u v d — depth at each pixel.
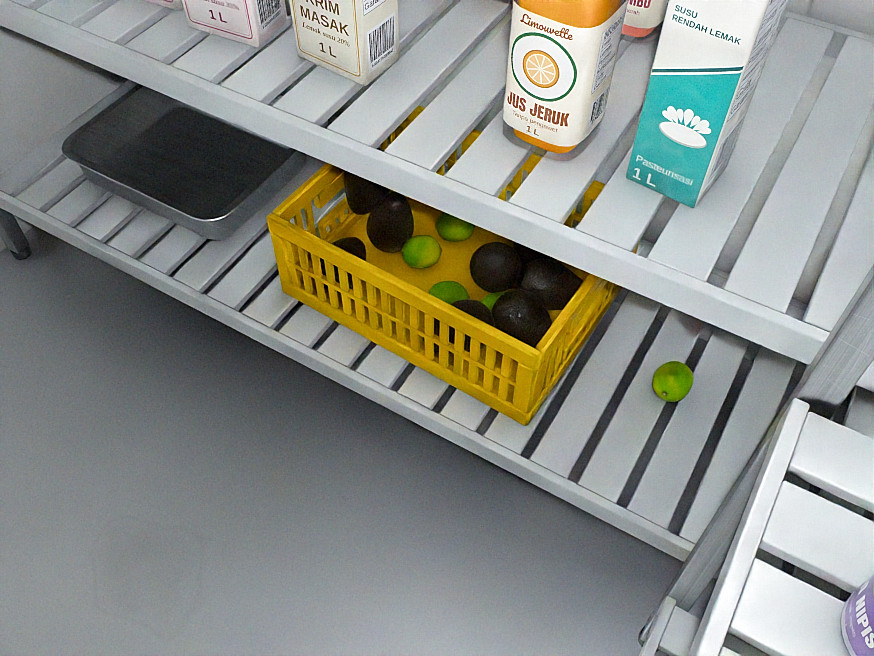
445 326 0.985
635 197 0.715
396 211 1.123
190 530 1.136
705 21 0.587
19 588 1.085
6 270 1.427
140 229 1.243
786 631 0.488
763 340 0.651
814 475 0.552
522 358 0.934
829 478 0.550
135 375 1.294
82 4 0.896
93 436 1.226
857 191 0.721
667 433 1.030
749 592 0.502
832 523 0.530
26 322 1.357
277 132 0.794
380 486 1.179
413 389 1.069
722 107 0.624
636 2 0.819
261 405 1.261
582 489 0.983
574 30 0.636
